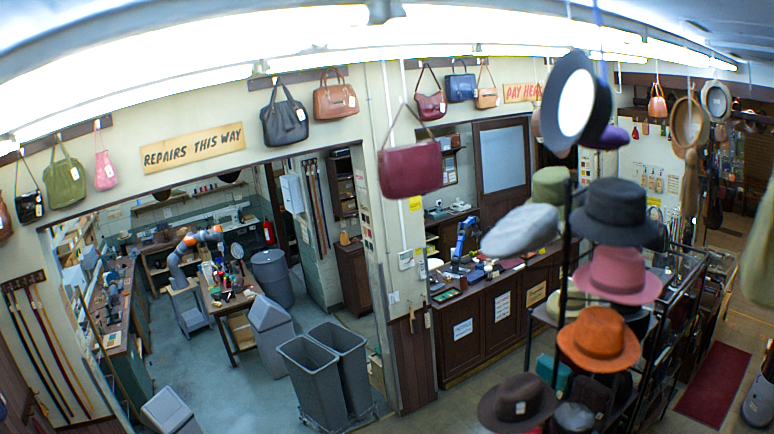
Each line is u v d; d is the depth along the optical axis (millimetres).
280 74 2255
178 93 1989
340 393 3019
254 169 6697
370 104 2596
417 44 2064
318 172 4757
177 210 6495
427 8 842
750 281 584
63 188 1636
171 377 4067
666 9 928
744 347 2983
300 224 5268
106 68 609
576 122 1022
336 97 2333
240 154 2261
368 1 776
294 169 4914
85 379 1934
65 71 498
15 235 1572
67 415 1861
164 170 2045
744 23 801
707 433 2247
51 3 292
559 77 1085
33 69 474
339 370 3103
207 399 3722
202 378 4067
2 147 1219
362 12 765
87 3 350
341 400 3039
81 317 3400
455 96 2796
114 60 553
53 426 1792
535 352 3969
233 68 1667
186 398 3721
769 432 1842
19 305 1627
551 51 2628
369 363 3841
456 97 2802
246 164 2286
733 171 3204
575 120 1025
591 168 4088
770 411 1886
